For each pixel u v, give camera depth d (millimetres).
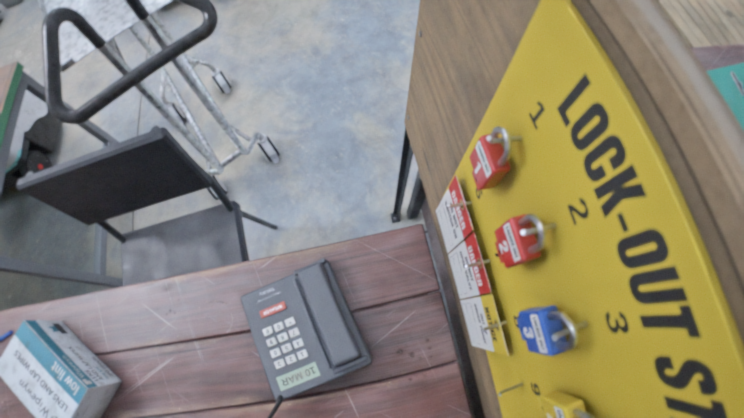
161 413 537
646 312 160
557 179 228
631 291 170
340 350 513
